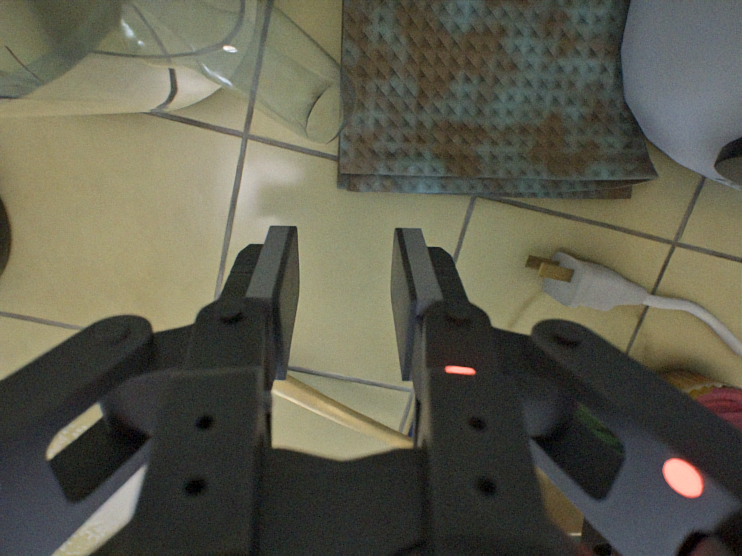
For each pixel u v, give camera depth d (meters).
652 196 0.232
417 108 0.202
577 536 0.288
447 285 0.107
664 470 0.064
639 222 0.235
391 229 0.227
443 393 0.063
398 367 0.248
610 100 0.208
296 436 0.255
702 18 0.158
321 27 0.199
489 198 0.226
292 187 0.217
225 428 0.057
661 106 0.186
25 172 0.207
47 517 0.069
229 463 0.053
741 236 0.242
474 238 0.231
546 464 0.086
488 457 0.055
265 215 0.220
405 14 0.190
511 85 0.204
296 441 0.256
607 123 0.211
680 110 0.179
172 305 0.229
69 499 0.074
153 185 0.212
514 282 0.239
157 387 0.081
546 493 0.270
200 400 0.061
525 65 0.202
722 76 0.157
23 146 0.203
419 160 0.206
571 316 0.247
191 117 0.205
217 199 0.216
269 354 0.092
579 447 0.087
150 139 0.207
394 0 0.187
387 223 0.226
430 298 0.094
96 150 0.206
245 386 0.063
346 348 0.243
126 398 0.080
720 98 0.161
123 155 0.208
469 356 0.078
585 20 0.198
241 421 0.058
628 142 0.211
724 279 0.248
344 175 0.215
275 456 0.062
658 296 0.248
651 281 0.245
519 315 0.245
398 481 0.058
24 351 0.229
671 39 0.170
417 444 0.078
